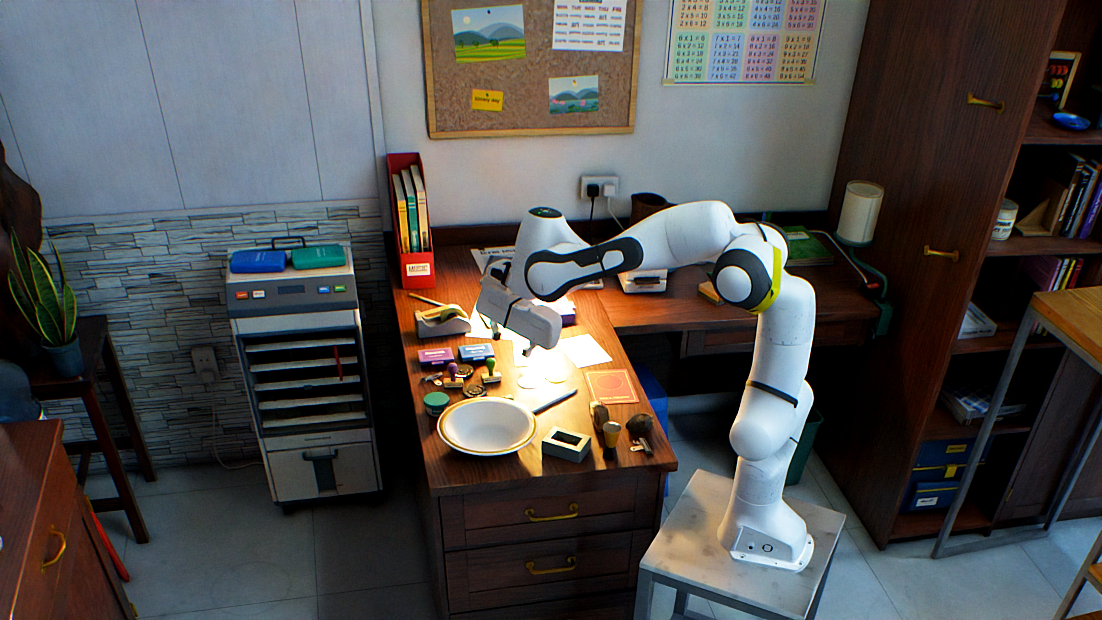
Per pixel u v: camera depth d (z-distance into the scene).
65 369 2.624
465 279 2.899
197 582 2.983
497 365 2.571
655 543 2.195
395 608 2.958
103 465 3.303
